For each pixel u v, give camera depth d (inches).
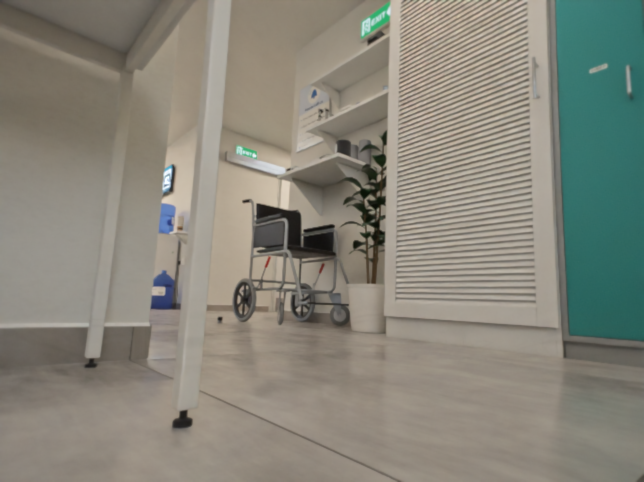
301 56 148.79
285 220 103.61
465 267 67.24
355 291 89.45
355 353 49.65
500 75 67.25
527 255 60.14
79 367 33.42
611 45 56.13
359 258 112.50
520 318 59.46
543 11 63.08
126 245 39.11
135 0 30.75
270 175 239.10
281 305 100.14
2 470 13.94
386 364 41.48
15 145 34.18
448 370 39.37
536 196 60.00
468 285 66.42
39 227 34.73
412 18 84.45
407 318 75.59
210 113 20.96
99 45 36.03
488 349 62.49
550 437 19.84
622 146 53.49
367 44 110.04
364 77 120.31
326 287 121.50
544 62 61.85
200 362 19.47
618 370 45.81
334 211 123.27
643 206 50.98
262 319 130.30
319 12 130.89
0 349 32.19
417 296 73.72
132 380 28.92
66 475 13.63
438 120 75.71
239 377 31.34
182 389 18.80
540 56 62.43
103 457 15.17
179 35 145.49
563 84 60.08
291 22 136.02
